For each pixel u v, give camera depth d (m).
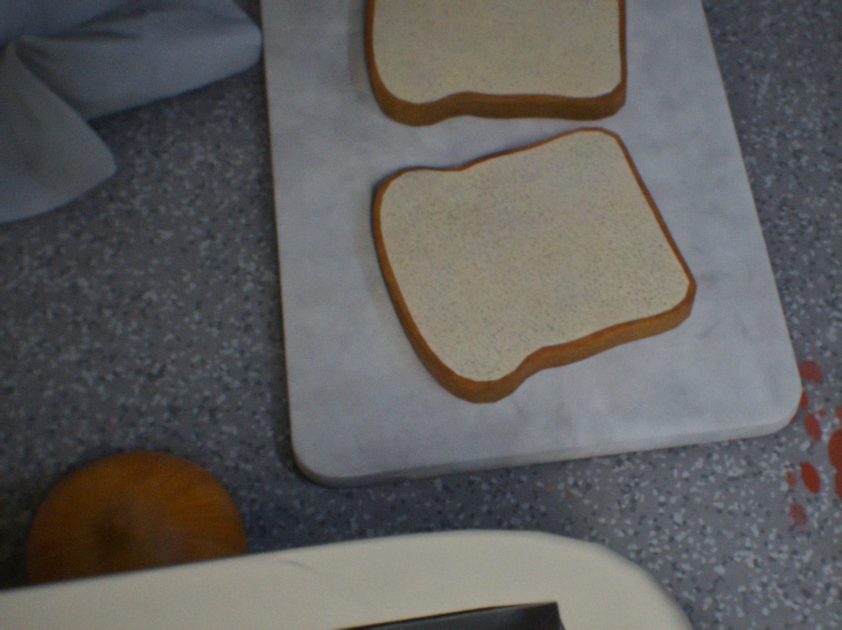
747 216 0.624
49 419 0.580
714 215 0.624
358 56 0.661
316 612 0.345
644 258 0.596
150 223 0.627
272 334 0.602
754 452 0.582
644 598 0.349
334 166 0.630
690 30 0.674
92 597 0.345
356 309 0.596
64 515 0.495
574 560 0.353
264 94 0.662
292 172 0.628
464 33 0.652
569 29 0.655
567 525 0.564
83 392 0.586
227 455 0.575
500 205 0.607
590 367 0.586
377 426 0.570
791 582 0.556
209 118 0.655
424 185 0.611
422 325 0.578
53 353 0.595
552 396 0.579
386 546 0.354
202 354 0.596
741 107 0.667
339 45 0.663
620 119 0.647
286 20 0.670
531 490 0.571
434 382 0.581
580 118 0.644
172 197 0.634
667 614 0.349
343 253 0.609
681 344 0.592
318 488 0.569
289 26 0.668
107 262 0.616
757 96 0.670
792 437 0.586
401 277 0.588
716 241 0.617
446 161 0.634
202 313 0.606
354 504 0.566
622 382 0.583
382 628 0.343
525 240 0.599
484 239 0.599
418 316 0.580
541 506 0.568
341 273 0.604
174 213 0.630
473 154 0.636
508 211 0.606
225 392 0.588
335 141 0.637
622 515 0.567
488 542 0.355
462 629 0.343
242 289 0.612
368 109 0.646
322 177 0.627
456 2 0.661
